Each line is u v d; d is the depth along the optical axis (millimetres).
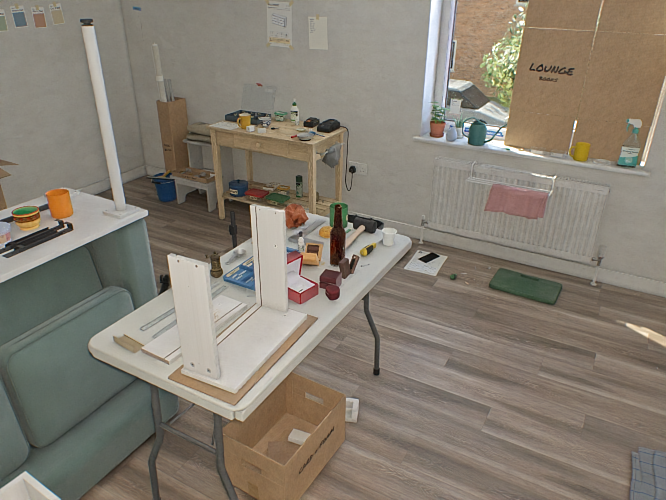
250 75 4182
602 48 3106
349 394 2545
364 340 2915
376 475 2140
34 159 4191
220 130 3899
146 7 4414
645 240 3265
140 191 4811
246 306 1838
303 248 2208
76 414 2068
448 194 3666
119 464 2176
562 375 2678
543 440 2307
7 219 2068
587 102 3229
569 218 3337
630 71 3076
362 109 3834
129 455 2216
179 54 4440
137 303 2313
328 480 2117
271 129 3878
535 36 3252
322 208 3999
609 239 3364
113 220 2125
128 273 2237
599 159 3263
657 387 2607
